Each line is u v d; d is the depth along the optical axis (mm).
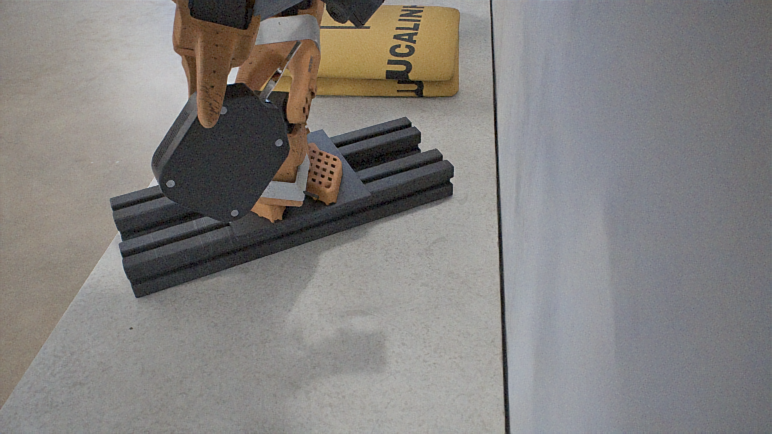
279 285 583
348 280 585
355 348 524
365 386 495
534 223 388
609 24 217
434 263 598
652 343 155
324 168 616
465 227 637
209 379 505
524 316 414
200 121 331
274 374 507
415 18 924
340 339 532
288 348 526
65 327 552
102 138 2285
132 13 3192
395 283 580
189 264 585
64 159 2188
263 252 607
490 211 655
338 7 388
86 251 1816
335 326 543
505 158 636
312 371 508
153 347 532
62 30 3056
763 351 101
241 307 563
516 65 565
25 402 494
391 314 551
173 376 508
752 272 106
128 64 2744
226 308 563
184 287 585
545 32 381
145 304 570
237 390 496
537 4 430
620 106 197
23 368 1503
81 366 519
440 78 811
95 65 2748
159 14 3170
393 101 837
